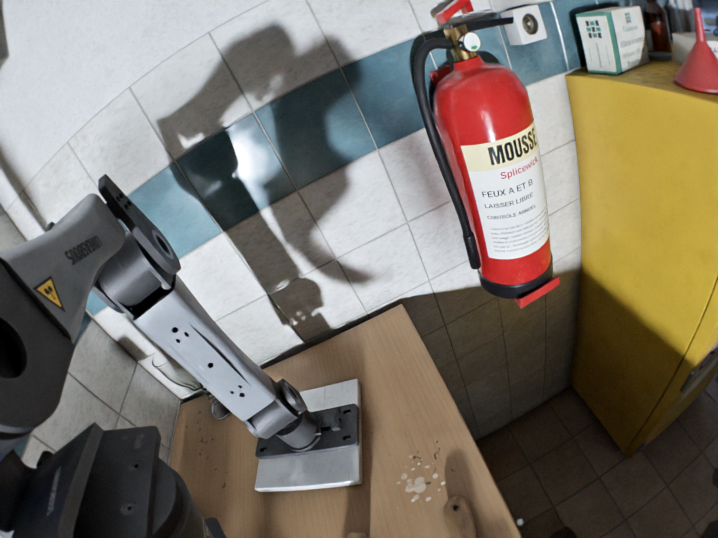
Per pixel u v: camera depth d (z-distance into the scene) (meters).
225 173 0.498
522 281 0.515
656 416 0.573
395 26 0.425
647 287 0.521
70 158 0.419
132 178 0.466
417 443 0.431
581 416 1.008
